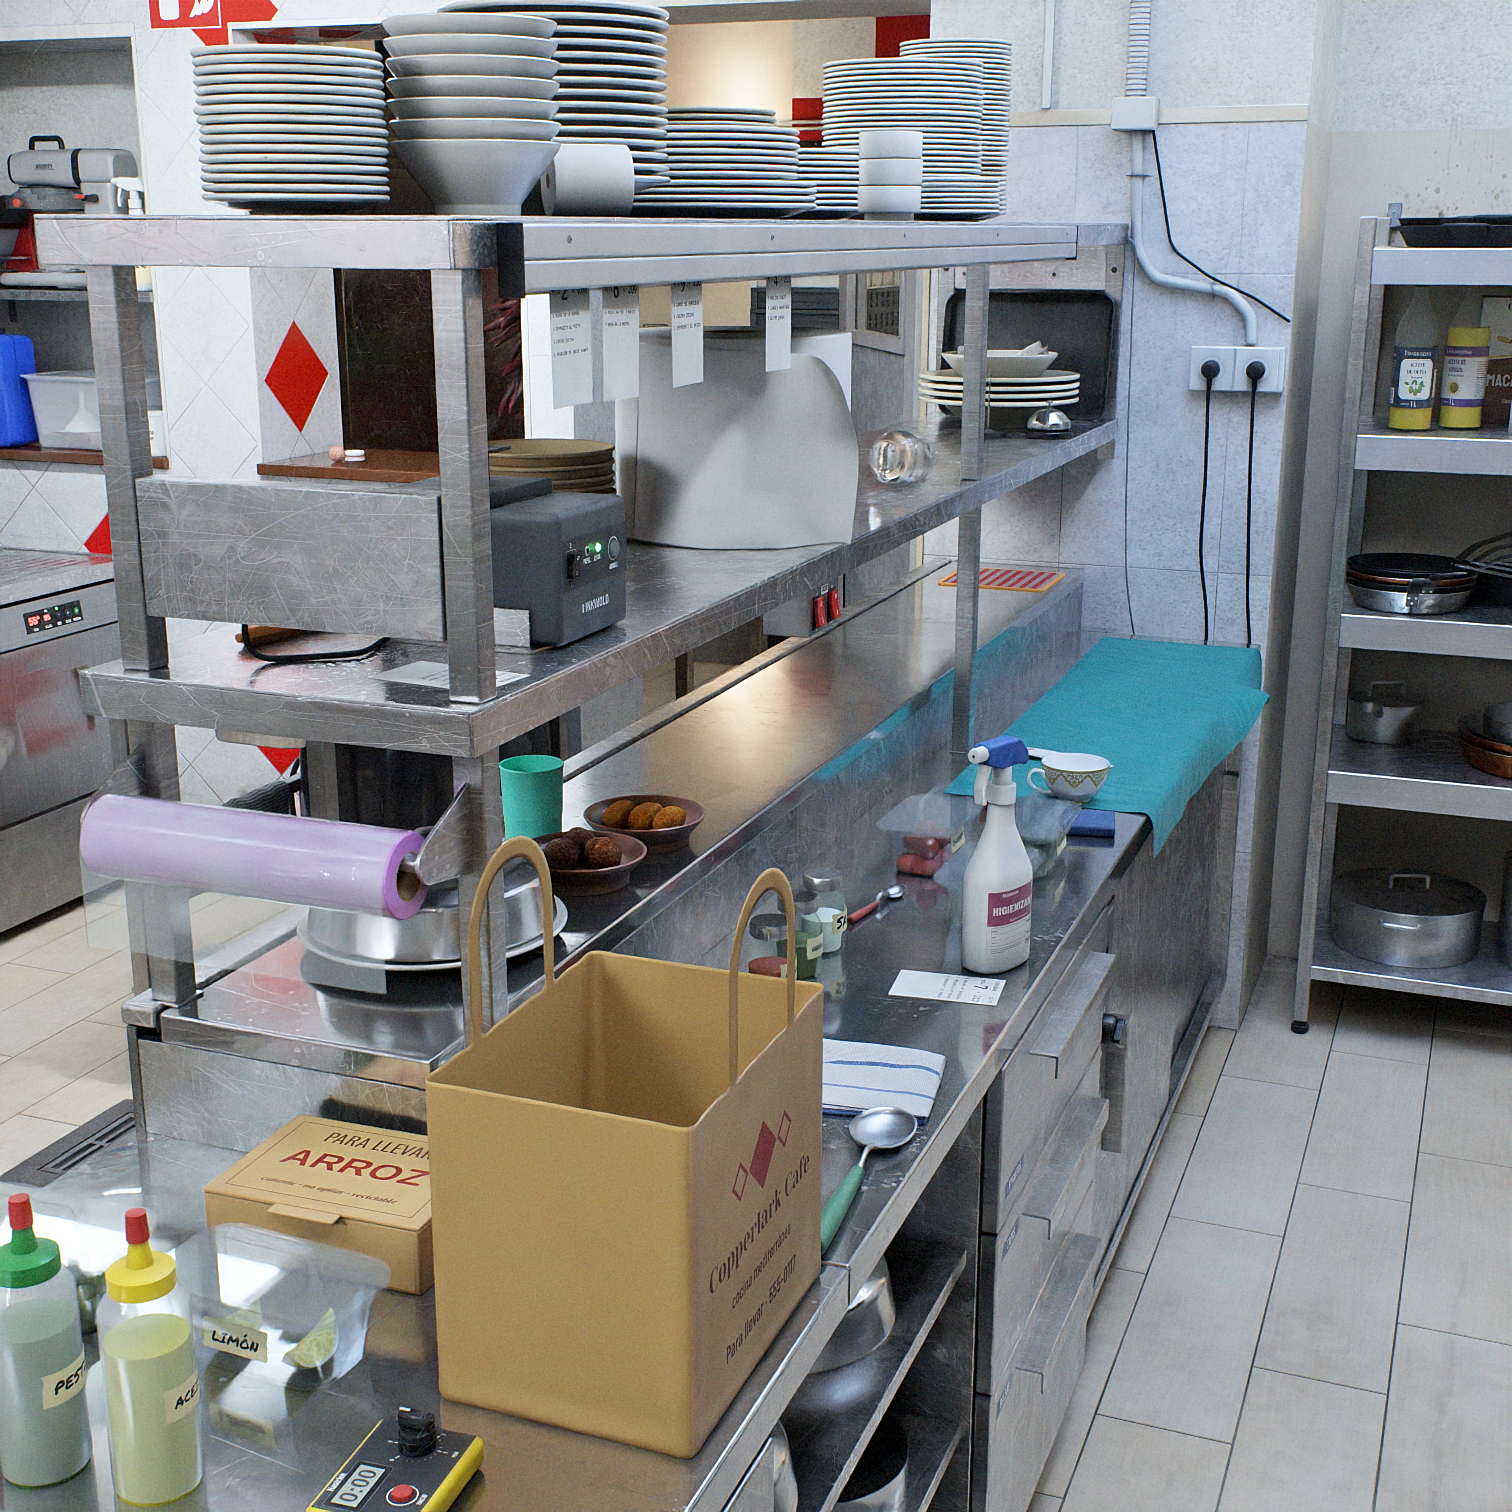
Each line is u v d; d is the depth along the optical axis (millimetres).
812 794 2544
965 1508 2187
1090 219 3892
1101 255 3875
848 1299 1575
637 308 1747
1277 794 4511
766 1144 1400
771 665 3154
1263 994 4408
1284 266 3779
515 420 6599
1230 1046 4131
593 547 1805
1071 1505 2647
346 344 5608
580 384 1656
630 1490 1290
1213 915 4036
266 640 1804
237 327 4699
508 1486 1294
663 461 2327
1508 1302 3150
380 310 5756
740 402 2274
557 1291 1327
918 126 3113
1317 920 4420
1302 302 3943
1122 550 4037
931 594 3768
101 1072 3997
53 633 4748
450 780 4087
